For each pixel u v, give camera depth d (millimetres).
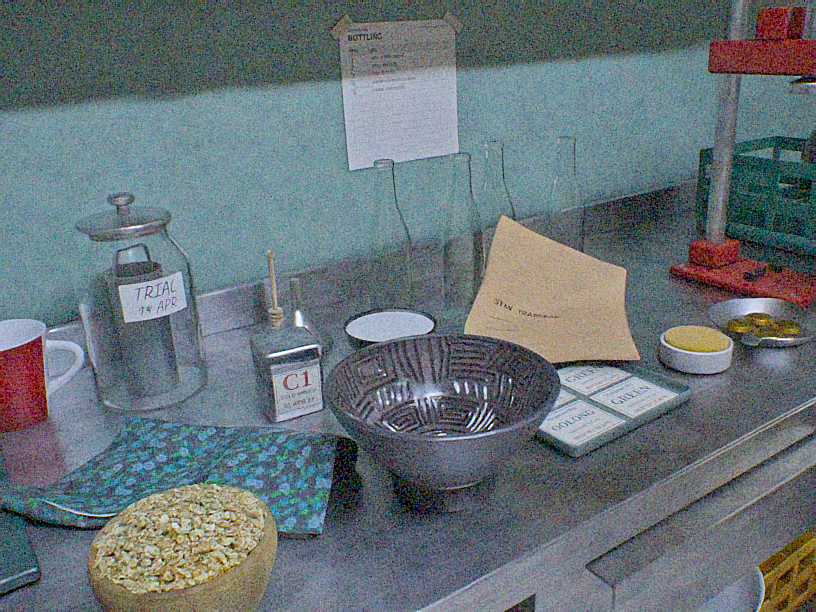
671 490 673
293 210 1059
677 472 672
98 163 897
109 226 761
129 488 671
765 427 745
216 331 1022
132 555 461
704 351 840
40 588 565
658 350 913
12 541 594
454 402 711
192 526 476
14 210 860
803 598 1414
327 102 1045
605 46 1316
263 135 1005
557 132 1305
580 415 762
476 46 1161
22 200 862
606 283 1078
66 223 895
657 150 1467
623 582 616
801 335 933
